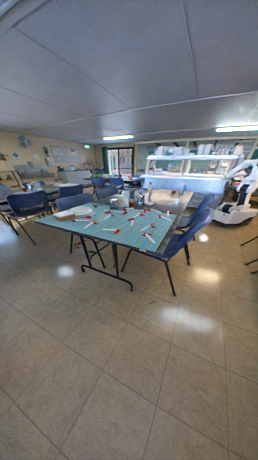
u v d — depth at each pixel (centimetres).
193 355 73.1
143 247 60.6
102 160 717.4
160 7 75.6
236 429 49.9
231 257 153.0
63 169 560.4
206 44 103.3
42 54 113.8
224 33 92.4
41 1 70.1
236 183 247.8
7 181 421.8
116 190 188.5
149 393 60.0
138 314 94.3
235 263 143.6
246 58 116.3
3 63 122.2
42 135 453.5
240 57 115.6
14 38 95.6
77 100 207.6
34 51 109.9
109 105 227.5
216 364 69.3
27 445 46.2
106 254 157.7
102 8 76.2
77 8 75.8
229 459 43.6
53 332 83.3
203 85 164.3
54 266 138.7
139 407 56.0
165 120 305.7
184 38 98.4
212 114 262.6
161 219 91.5
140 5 74.5
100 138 520.3
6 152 394.1
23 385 61.5
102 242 181.9
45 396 58.5
